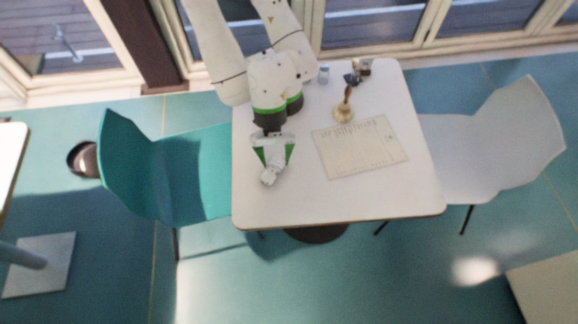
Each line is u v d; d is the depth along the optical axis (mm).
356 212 1029
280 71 869
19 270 1661
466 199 1335
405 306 1570
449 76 2288
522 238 1726
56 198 1865
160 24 1881
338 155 1130
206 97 2219
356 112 1222
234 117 1216
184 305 1582
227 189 1381
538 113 1195
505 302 1576
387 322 1538
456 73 2301
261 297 1596
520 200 1830
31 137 2072
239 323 1542
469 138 1483
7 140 1176
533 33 2374
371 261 1675
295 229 1747
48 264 1674
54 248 1713
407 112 1219
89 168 1864
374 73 1317
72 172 1894
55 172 1947
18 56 2608
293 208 1037
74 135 2076
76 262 1689
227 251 1707
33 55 2613
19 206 1844
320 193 1062
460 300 1581
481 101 2177
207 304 1583
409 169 1102
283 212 1031
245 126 1196
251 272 1654
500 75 2287
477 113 1465
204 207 1338
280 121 941
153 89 2240
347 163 1114
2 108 2188
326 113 1221
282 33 913
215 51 946
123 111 2167
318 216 1024
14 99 2225
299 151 1141
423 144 1150
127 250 1716
